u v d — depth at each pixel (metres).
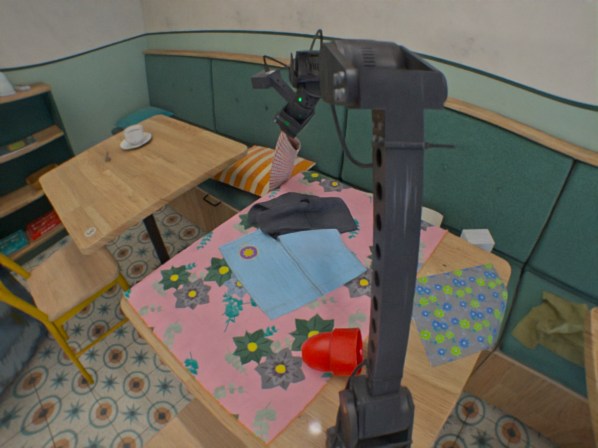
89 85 1.861
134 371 1.247
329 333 0.544
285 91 0.755
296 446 0.447
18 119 1.570
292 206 0.841
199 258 0.774
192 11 1.601
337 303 0.673
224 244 0.805
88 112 1.946
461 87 0.990
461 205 1.145
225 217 1.586
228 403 0.505
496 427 1.011
